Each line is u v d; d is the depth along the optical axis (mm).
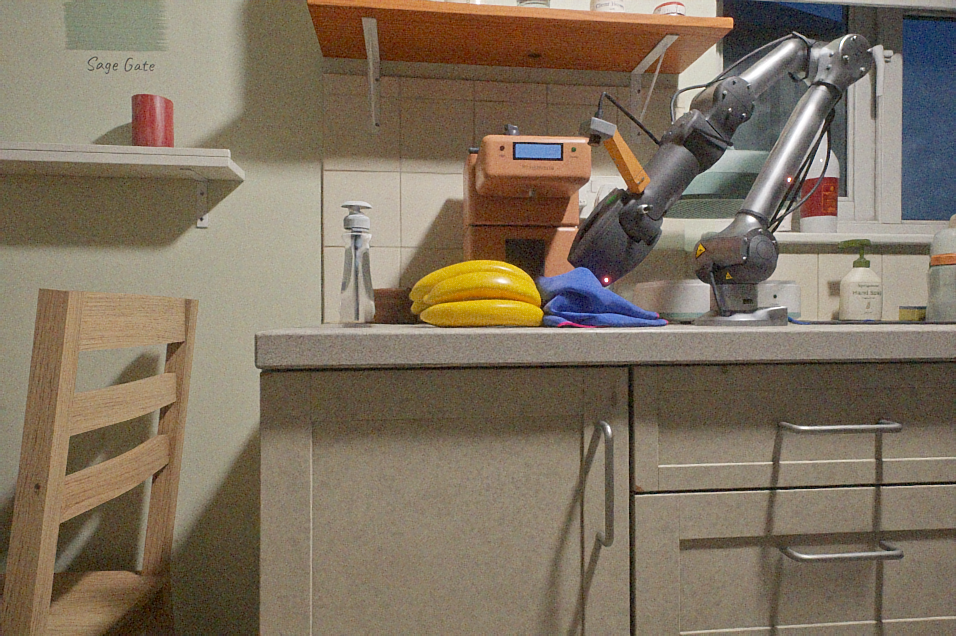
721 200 1052
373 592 687
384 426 688
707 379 732
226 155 1112
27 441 743
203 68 1217
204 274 1218
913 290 1399
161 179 1207
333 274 1240
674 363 712
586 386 714
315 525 679
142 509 1204
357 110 1246
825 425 754
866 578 761
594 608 716
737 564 740
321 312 1245
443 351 676
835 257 1376
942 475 770
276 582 671
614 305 786
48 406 744
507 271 830
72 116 1188
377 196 1251
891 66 1587
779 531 744
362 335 665
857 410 759
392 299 1157
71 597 1031
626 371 720
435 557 696
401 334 670
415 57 1238
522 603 708
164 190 1208
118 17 1197
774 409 746
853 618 759
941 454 773
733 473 736
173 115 1168
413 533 693
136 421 1203
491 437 703
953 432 775
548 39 1159
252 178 1228
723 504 735
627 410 720
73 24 1187
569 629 715
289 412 673
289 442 673
